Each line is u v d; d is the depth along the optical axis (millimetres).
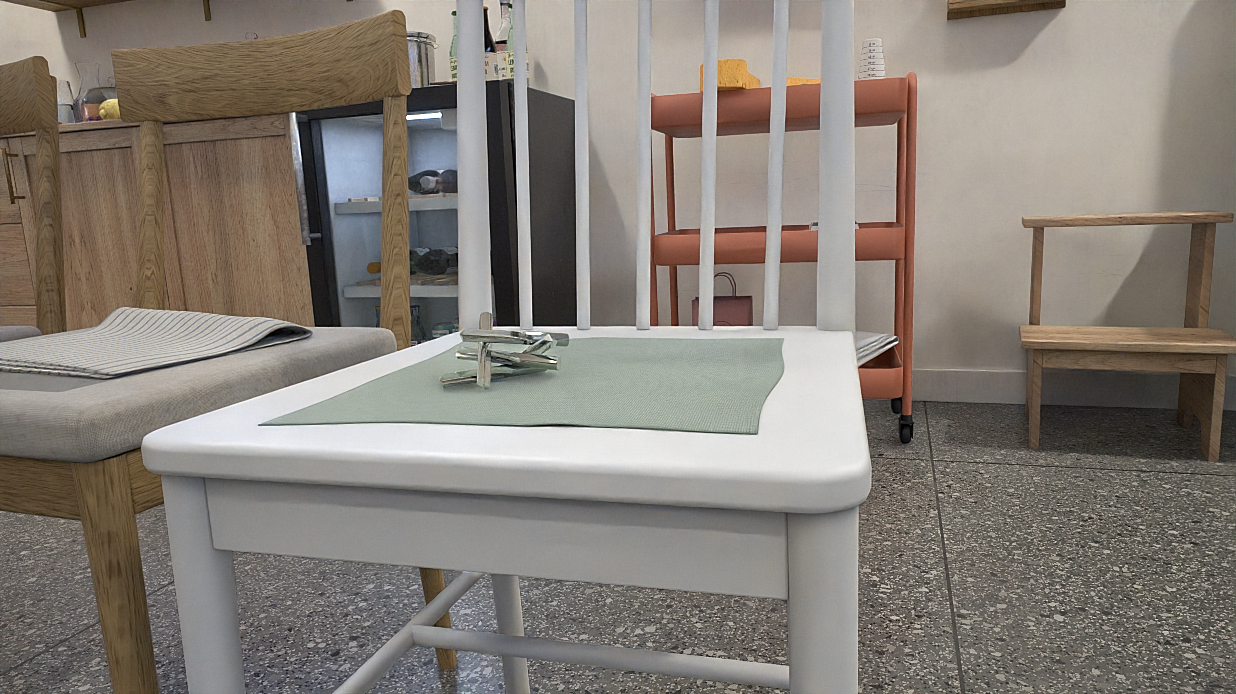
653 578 432
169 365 727
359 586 1311
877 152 2228
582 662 704
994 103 2121
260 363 742
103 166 2486
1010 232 2164
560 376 612
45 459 628
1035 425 1832
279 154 2288
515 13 849
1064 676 991
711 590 425
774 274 780
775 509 387
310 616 1220
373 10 2606
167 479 500
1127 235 2084
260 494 493
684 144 2383
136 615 634
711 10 793
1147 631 1081
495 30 2495
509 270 2039
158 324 900
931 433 1993
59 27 2997
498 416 501
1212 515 1441
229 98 1057
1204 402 1756
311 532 488
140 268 1079
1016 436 1939
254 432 493
